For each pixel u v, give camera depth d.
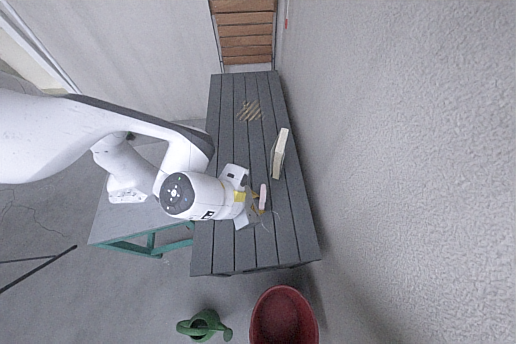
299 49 0.830
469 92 0.204
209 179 0.333
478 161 0.201
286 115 0.933
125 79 1.308
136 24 1.052
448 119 0.228
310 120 0.753
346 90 0.460
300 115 0.897
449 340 0.248
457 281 0.232
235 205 0.396
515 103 0.170
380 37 0.331
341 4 0.452
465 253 0.221
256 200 0.686
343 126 0.488
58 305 0.944
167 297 0.964
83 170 1.381
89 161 1.425
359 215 0.444
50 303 0.949
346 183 0.496
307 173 0.854
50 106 0.222
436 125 0.243
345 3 0.435
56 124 0.221
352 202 0.472
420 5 0.253
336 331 0.648
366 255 0.428
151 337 0.879
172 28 1.087
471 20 0.198
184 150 0.358
